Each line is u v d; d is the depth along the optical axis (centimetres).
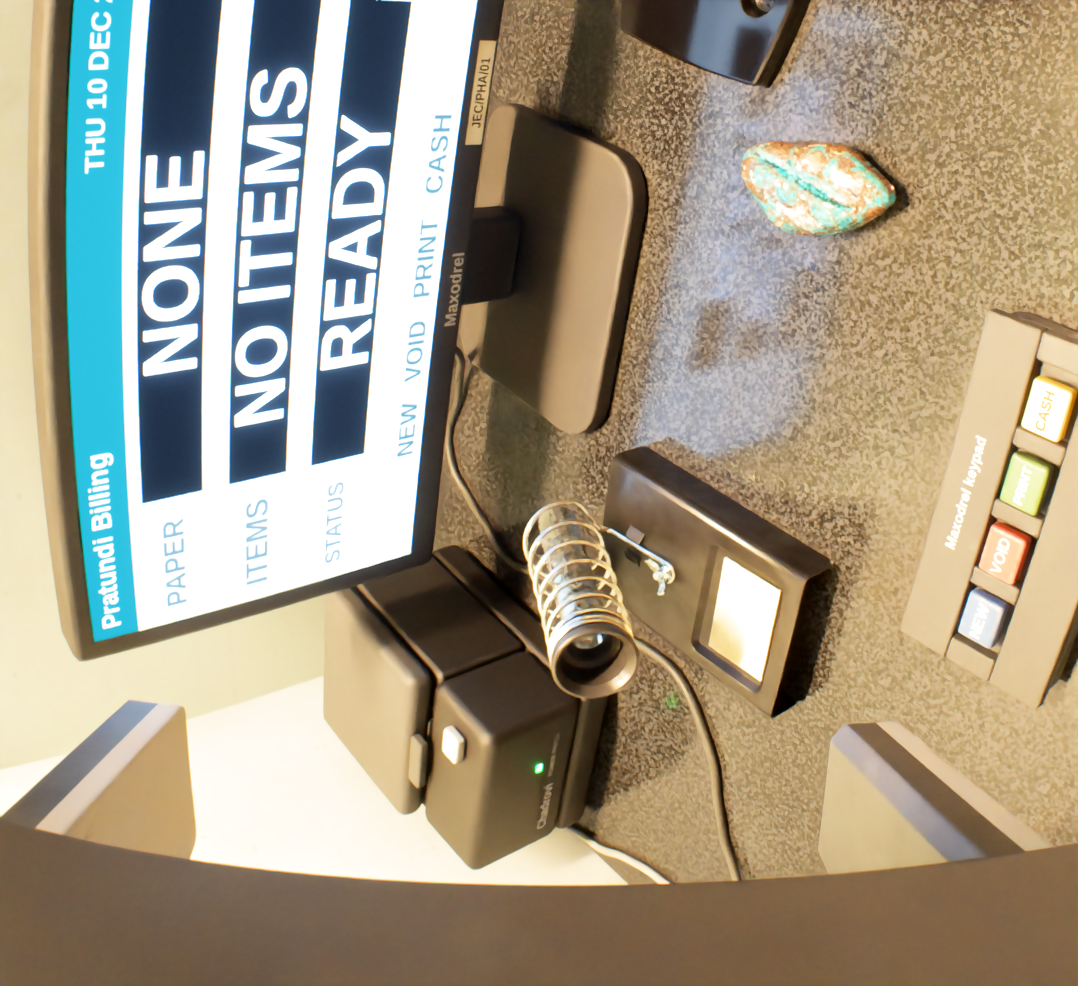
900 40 49.1
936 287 49.2
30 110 43.7
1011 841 9.0
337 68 51.9
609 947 5.5
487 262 67.9
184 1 45.0
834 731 56.1
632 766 69.2
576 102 66.1
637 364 64.5
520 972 5.2
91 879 5.2
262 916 5.3
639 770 68.7
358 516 63.5
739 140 56.9
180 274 49.7
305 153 52.4
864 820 11.2
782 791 59.3
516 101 70.5
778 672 55.1
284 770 75.2
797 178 51.2
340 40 51.5
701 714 63.3
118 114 44.7
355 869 67.9
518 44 69.7
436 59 55.9
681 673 64.3
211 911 5.3
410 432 64.1
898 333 50.9
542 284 68.1
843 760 12.2
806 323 54.9
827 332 54.0
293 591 61.9
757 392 57.8
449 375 64.8
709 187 58.8
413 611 71.9
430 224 59.6
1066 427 43.1
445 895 5.9
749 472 58.8
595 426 67.1
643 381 64.3
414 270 60.0
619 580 63.8
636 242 62.8
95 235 45.9
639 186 61.8
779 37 52.9
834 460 54.5
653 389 63.7
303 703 82.6
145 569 53.7
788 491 56.9
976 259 47.5
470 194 60.9
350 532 63.5
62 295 45.7
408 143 56.6
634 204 61.6
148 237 47.8
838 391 53.9
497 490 76.8
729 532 56.8
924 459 50.5
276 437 57.2
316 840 69.5
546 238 67.3
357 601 71.5
